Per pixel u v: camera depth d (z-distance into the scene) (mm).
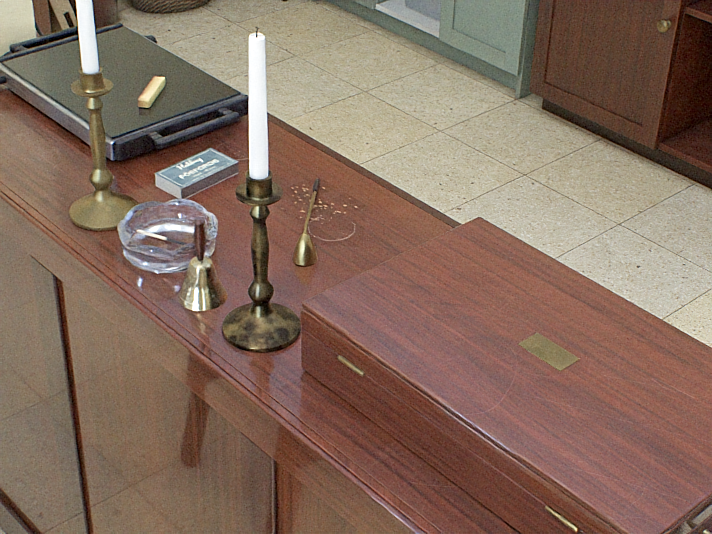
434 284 1438
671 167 3548
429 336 1357
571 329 1375
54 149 1872
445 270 1463
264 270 1465
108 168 1831
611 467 1195
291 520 1464
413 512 1274
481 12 3863
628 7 3391
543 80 3713
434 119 3766
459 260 1481
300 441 1363
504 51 3850
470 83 3977
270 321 1496
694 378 1311
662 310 2989
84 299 1666
